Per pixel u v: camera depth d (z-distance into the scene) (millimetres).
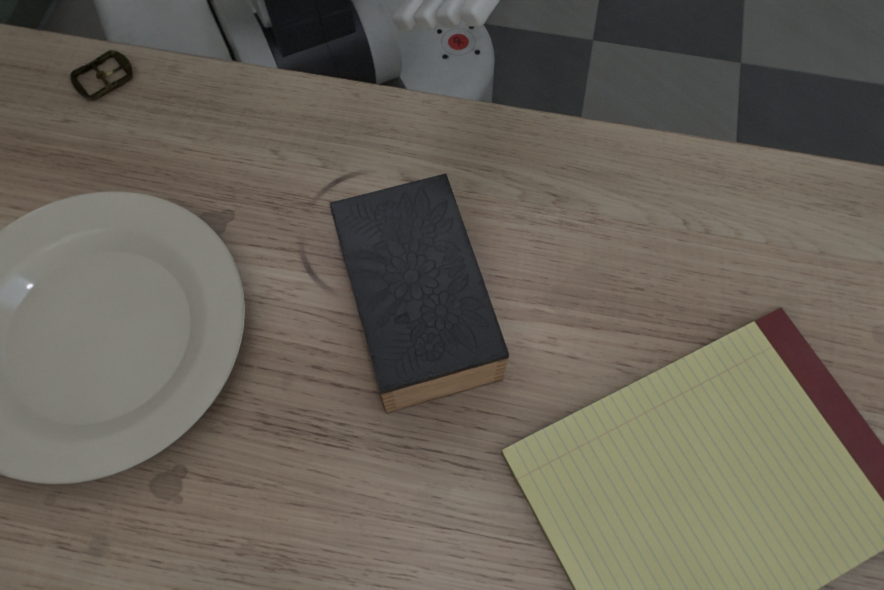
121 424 450
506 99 1470
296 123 551
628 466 442
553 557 429
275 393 469
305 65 895
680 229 515
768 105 1463
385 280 444
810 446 446
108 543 433
